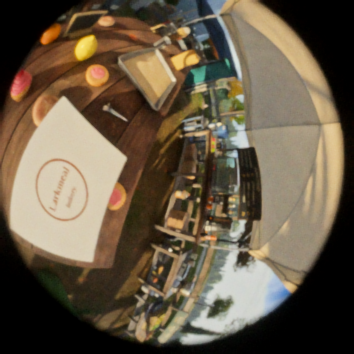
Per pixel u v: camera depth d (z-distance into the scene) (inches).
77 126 4.90
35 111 2.07
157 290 32.86
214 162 75.40
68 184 4.31
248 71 46.21
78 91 6.09
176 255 46.02
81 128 5.19
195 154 97.33
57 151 3.70
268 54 17.75
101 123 9.12
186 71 35.87
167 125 86.27
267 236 36.09
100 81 7.62
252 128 88.64
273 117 48.01
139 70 13.05
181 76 29.75
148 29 13.45
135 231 51.06
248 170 71.33
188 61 23.38
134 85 12.66
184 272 38.73
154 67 16.47
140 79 13.50
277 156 46.75
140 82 13.55
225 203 69.14
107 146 7.16
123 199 10.67
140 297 31.48
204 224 53.80
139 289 39.39
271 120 52.13
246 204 59.40
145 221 59.42
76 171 4.92
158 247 53.61
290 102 24.11
